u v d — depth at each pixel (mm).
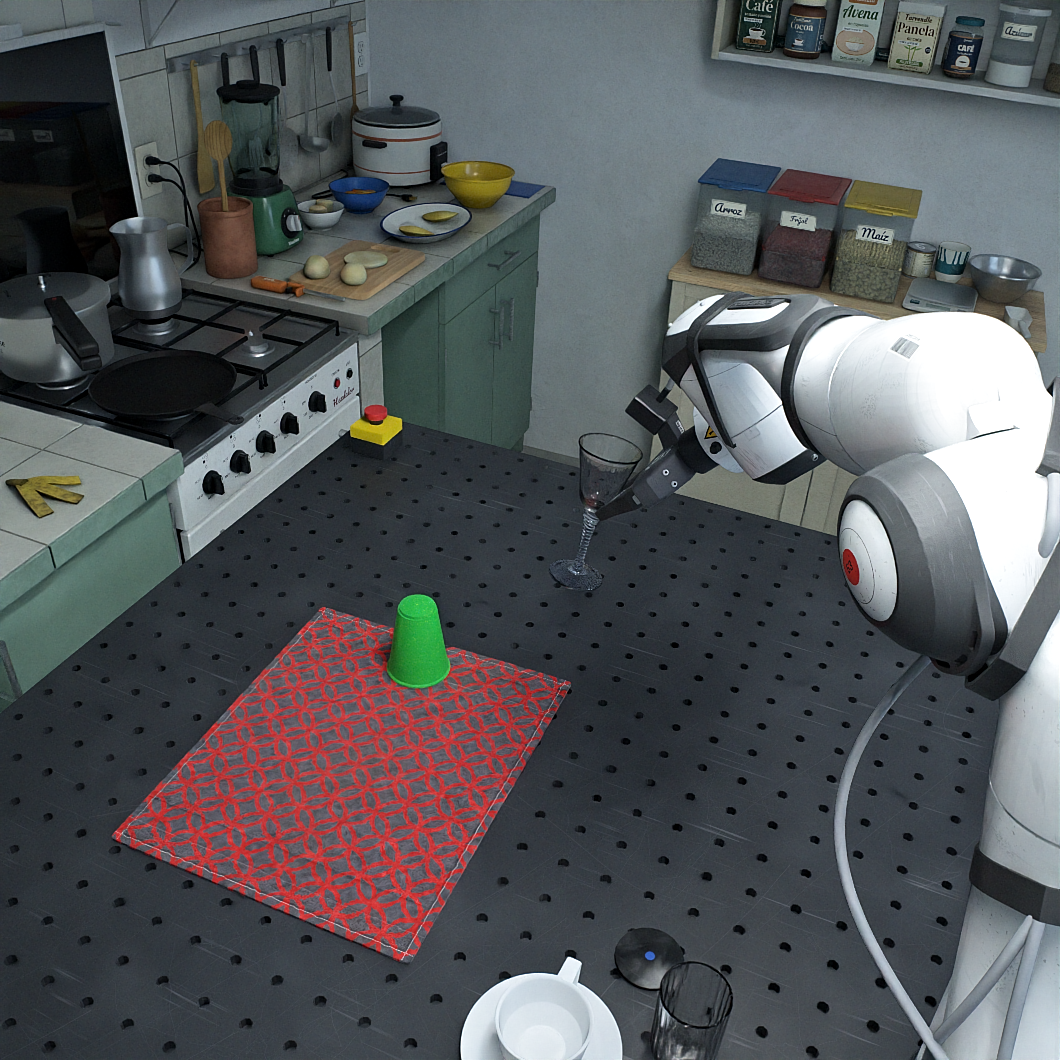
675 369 922
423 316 2617
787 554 1642
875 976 1030
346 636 1424
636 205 2948
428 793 1201
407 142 2801
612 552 1625
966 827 1195
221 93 2231
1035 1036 559
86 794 1177
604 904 1091
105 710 1290
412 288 2288
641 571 1587
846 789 680
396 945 1034
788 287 2561
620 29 2712
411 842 1141
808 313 736
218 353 1967
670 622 1488
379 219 2665
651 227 2965
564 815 1188
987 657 522
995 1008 577
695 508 1741
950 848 1172
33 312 1760
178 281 2095
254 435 1897
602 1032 956
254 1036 950
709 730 1312
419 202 2798
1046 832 527
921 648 546
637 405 1083
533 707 1326
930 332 598
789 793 1230
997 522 516
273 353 2062
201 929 1041
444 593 1520
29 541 1439
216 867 1100
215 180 2503
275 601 1486
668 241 2967
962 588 514
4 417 1728
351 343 2140
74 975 989
